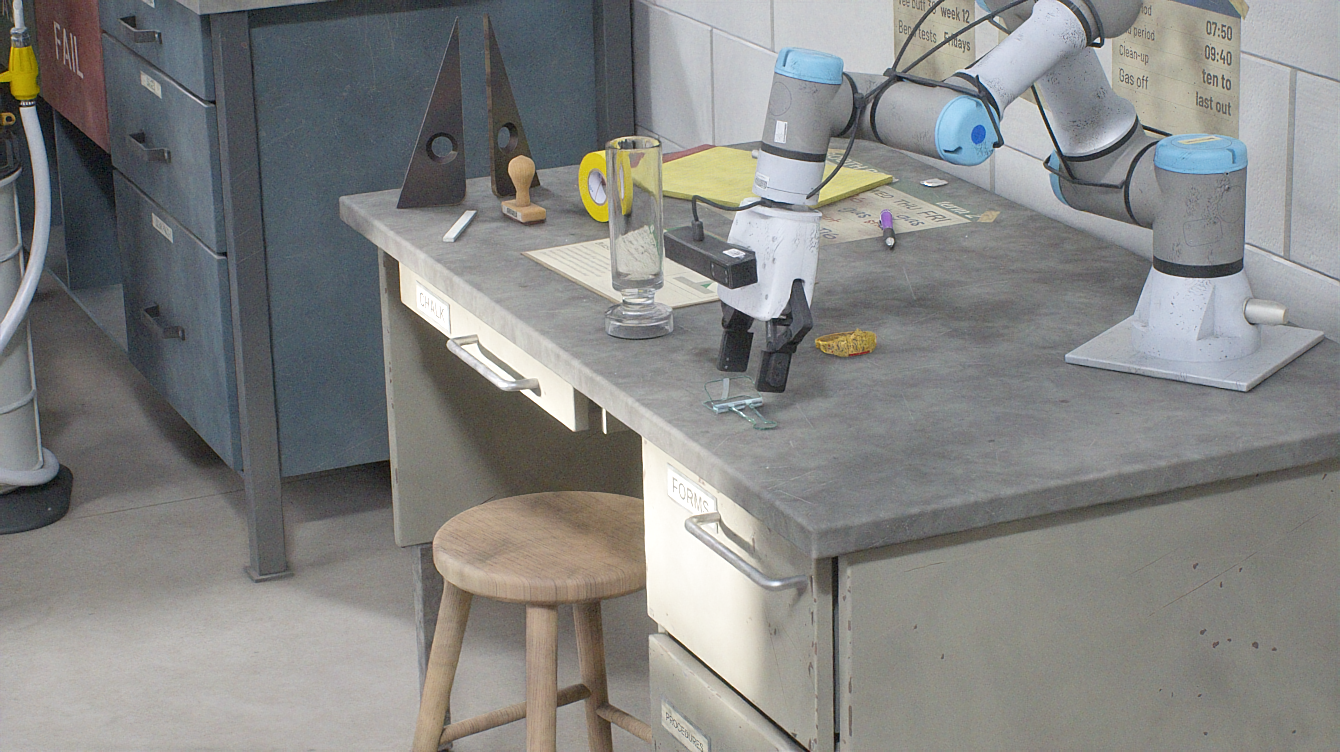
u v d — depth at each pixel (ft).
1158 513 9.009
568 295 10.725
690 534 9.464
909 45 12.514
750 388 9.664
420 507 12.563
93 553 15.362
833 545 8.503
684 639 9.642
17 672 13.926
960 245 11.214
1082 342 10.035
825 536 8.484
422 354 12.377
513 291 10.792
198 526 15.695
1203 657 9.231
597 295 10.715
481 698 13.513
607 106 15.032
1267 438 9.072
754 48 13.930
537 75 14.991
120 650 14.144
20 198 19.517
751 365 9.893
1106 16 9.270
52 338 18.970
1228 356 9.704
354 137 14.681
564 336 10.256
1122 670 9.114
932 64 12.356
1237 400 9.419
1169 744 9.269
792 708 8.940
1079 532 8.907
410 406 12.419
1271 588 9.268
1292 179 10.191
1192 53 10.590
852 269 10.945
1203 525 9.092
